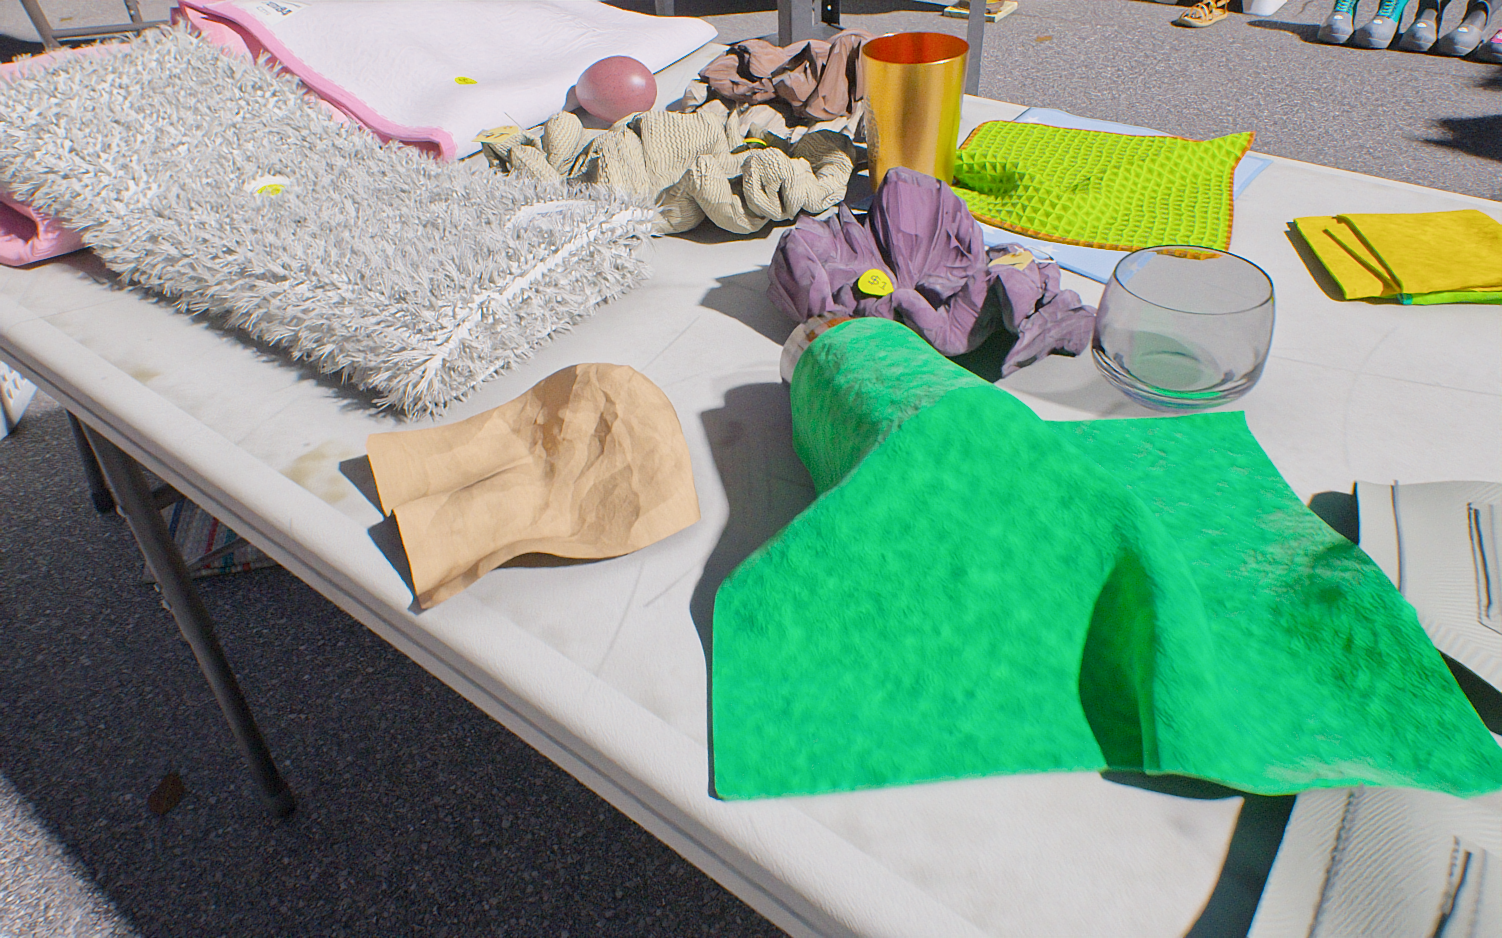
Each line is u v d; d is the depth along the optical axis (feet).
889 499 1.499
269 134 2.775
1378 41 11.209
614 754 1.427
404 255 2.163
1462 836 1.162
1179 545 1.676
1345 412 1.962
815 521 1.511
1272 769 1.309
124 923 3.852
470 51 3.339
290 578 5.277
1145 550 1.466
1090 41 11.830
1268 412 1.970
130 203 2.453
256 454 1.966
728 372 2.140
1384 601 1.428
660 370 2.154
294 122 2.773
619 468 1.787
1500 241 2.331
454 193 2.535
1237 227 2.582
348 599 1.789
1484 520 1.599
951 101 2.531
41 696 4.720
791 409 1.874
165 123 2.675
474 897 3.888
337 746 4.449
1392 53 11.169
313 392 2.128
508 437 1.949
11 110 2.508
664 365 2.169
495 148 2.742
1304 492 1.785
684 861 3.974
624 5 13.707
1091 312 2.207
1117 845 1.277
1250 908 1.209
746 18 13.049
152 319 2.390
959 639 1.485
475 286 2.024
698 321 2.308
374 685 4.707
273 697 4.672
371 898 3.898
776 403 2.045
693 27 3.855
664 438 1.779
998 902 1.224
